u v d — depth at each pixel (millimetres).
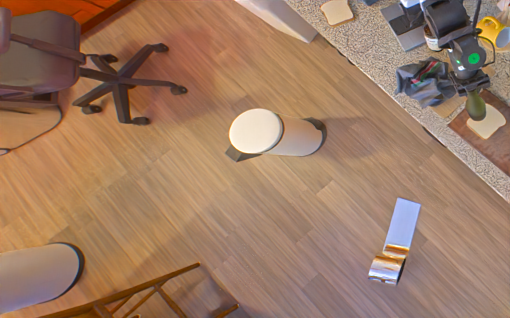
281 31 1983
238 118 1397
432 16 524
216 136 1806
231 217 1694
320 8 993
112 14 1994
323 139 1799
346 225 1692
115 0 1883
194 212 1698
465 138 891
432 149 1804
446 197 1736
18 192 1712
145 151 1779
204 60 1926
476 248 1671
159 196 1717
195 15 2004
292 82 1897
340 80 1904
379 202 1725
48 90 1340
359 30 989
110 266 1624
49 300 1569
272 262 1640
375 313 1586
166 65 1914
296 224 1689
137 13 2002
